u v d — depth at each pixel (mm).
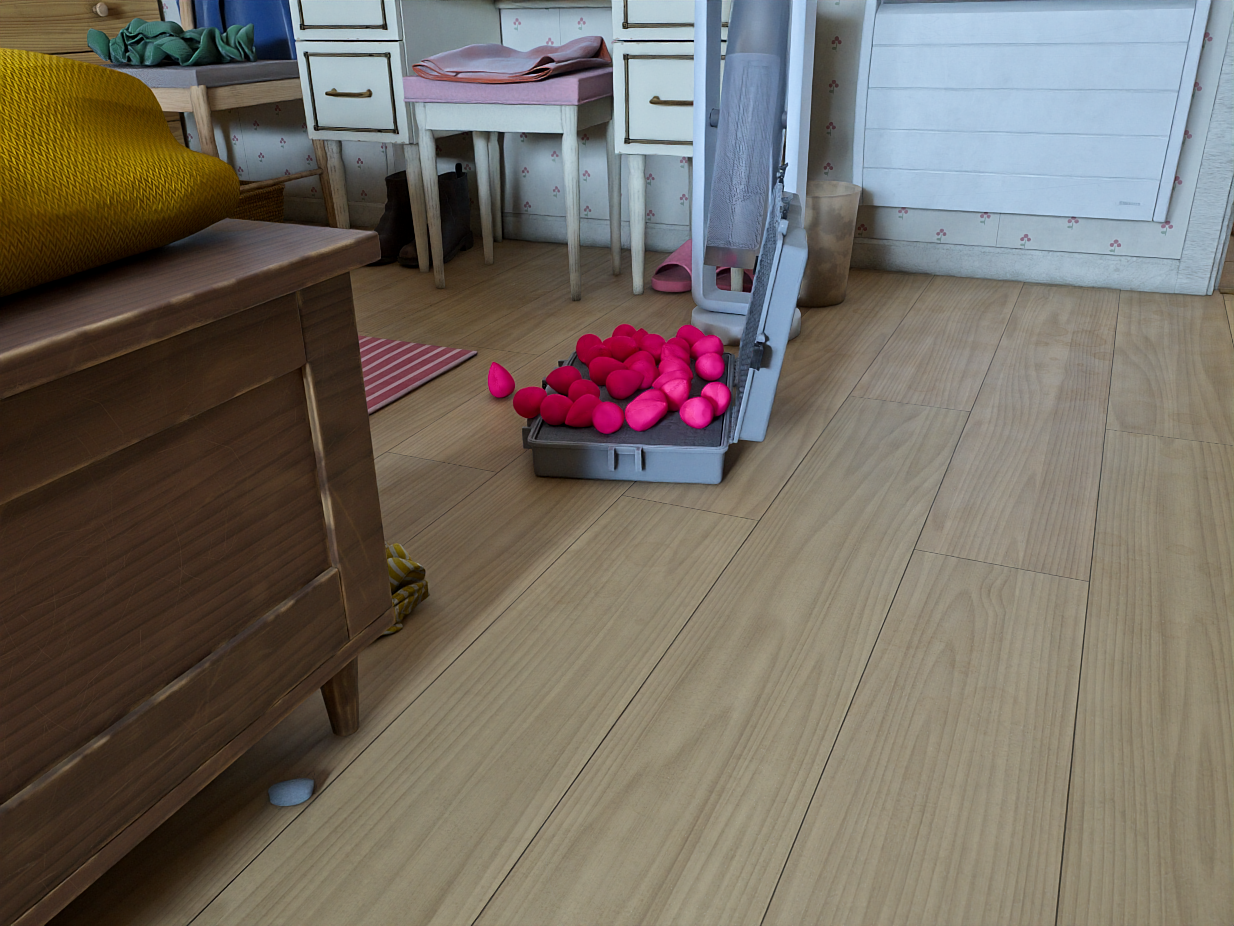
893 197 2283
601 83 2155
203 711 739
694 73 1853
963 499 1359
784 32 1802
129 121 730
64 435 602
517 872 804
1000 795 868
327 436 813
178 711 717
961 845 819
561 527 1313
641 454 1392
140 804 700
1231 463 1439
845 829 837
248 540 762
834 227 2090
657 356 1645
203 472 712
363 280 2456
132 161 694
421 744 942
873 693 994
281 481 784
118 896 793
